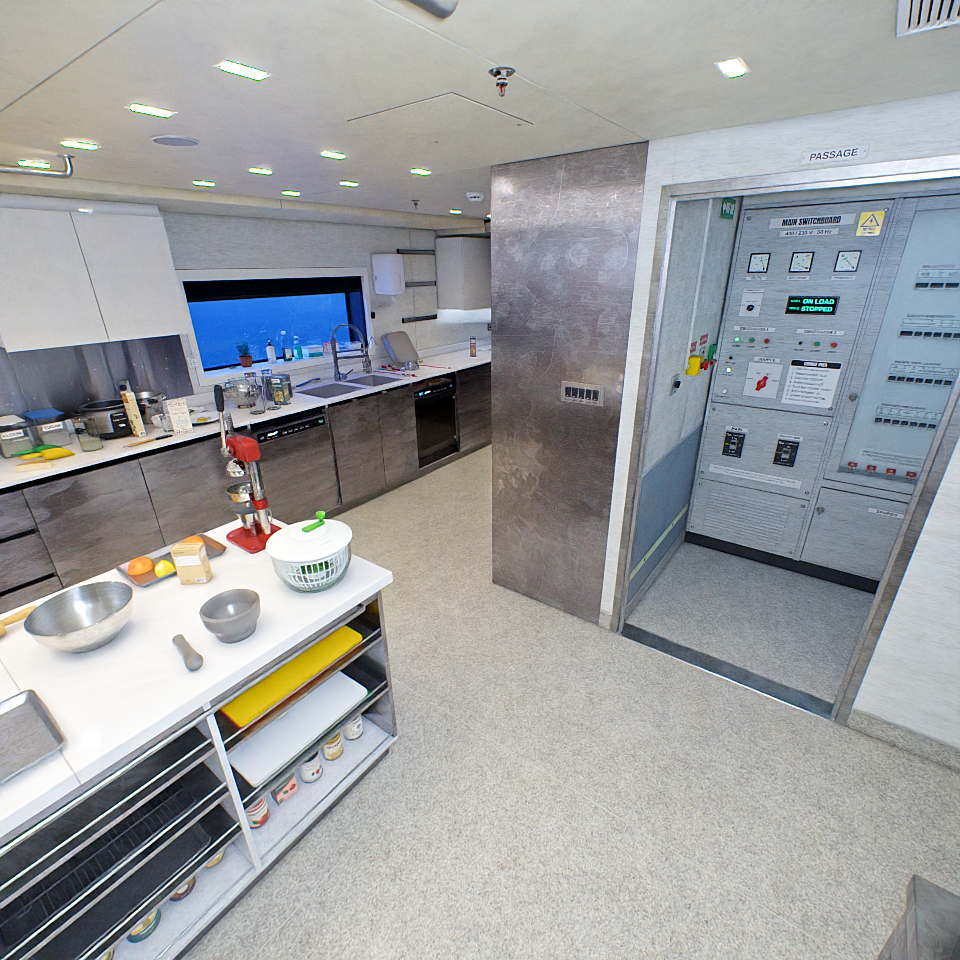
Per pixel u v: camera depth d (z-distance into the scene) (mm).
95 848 1240
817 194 2440
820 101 1392
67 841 1064
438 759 1971
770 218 2570
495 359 2504
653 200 1850
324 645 1665
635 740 2033
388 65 1089
